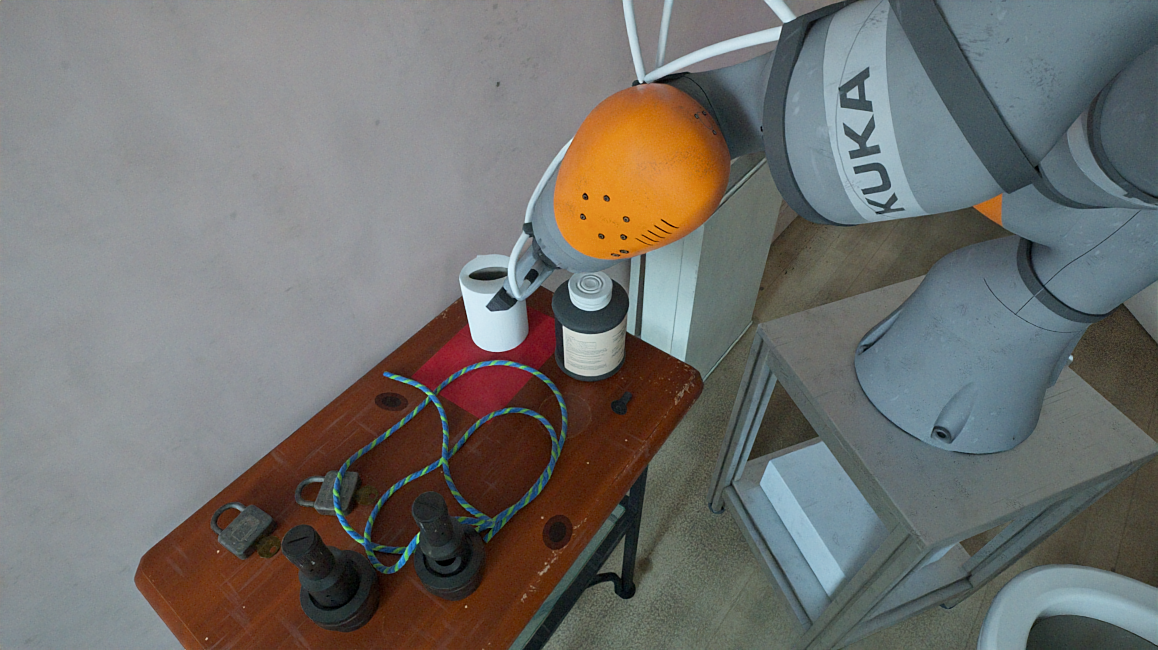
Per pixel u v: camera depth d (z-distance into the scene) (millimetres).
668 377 752
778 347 932
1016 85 297
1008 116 305
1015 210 599
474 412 722
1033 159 327
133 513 630
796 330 955
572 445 690
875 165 340
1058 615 898
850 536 1097
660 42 509
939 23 302
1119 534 1342
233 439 686
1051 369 747
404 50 624
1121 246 581
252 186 566
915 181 337
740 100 490
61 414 528
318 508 627
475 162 782
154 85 468
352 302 730
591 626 1237
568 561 613
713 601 1265
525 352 783
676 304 1271
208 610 577
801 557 1174
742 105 490
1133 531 1346
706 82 510
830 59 342
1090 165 446
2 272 448
